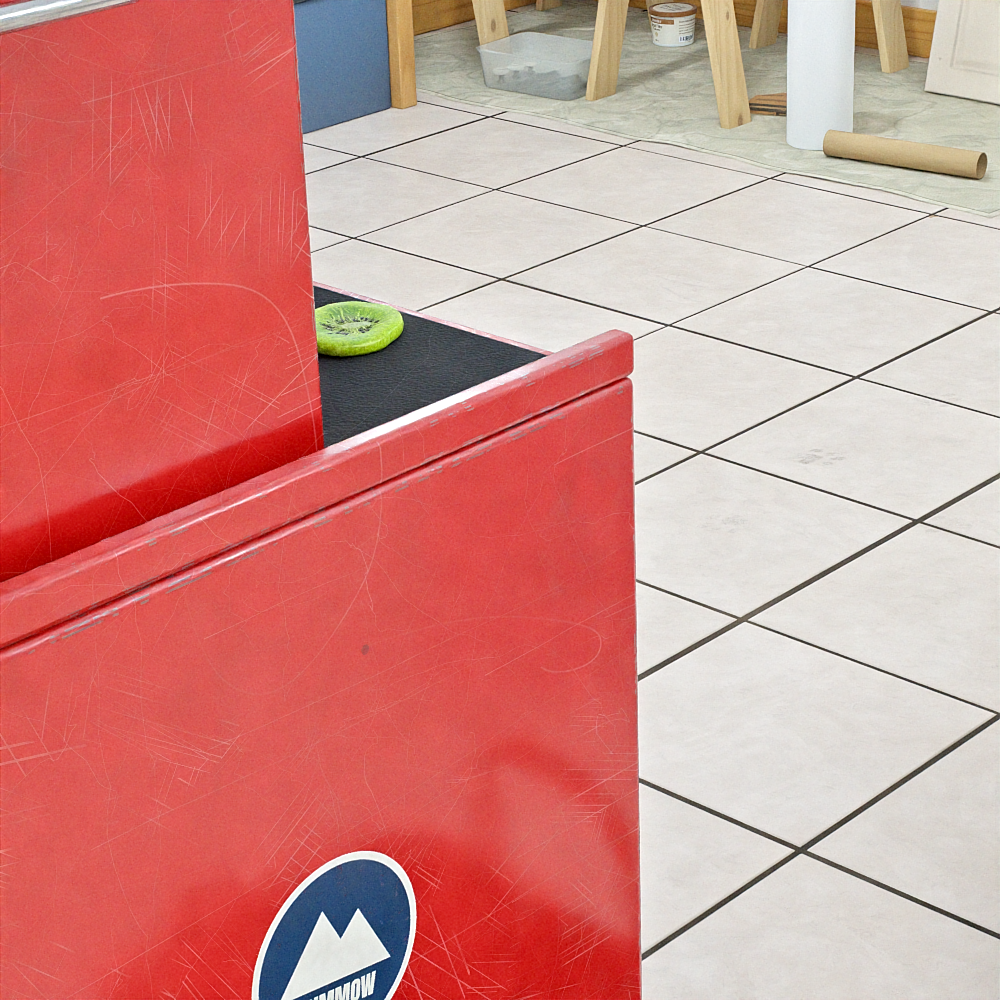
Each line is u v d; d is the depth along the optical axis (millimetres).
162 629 723
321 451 763
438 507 798
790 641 2520
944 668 2454
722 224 3792
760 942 2032
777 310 3428
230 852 769
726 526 2781
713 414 3087
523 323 3416
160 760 736
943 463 2921
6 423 689
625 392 854
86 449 712
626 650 894
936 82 4432
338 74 4366
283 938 797
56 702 700
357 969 829
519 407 815
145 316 716
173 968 764
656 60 4740
